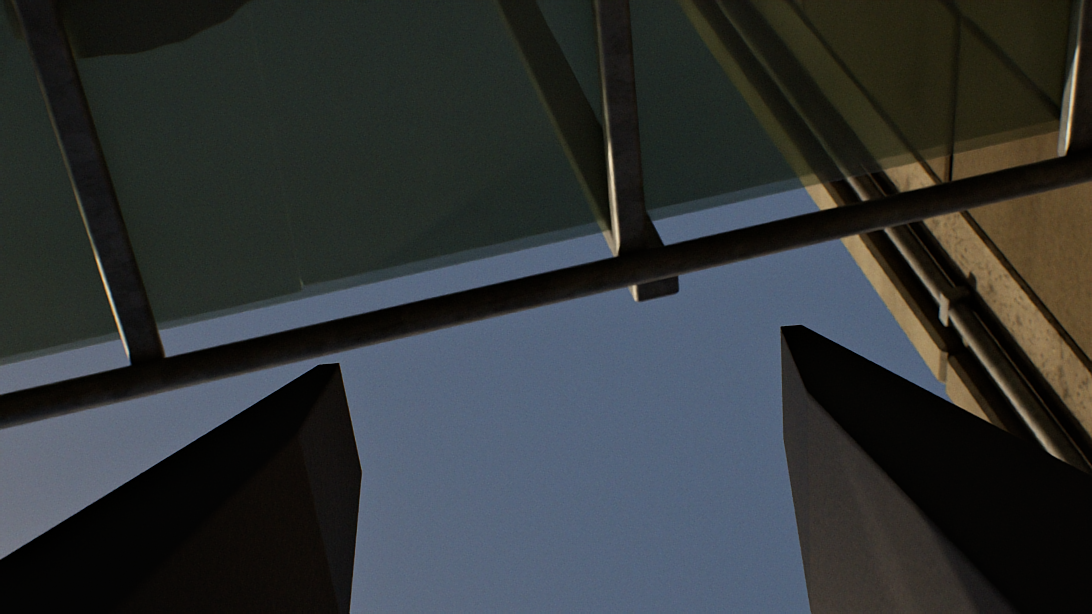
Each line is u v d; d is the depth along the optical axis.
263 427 0.102
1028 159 1.405
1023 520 0.076
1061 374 1.434
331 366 0.116
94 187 0.706
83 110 0.685
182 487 0.092
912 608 0.083
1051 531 0.075
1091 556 0.071
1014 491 0.080
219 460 0.096
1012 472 0.082
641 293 0.810
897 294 1.744
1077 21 0.789
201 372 0.761
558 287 0.785
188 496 0.091
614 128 0.754
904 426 0.091
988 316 1.566
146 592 0.079
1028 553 0.072
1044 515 0.076
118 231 0.721
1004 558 0.072
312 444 0.105
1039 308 1.451
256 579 0.094
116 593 0.078
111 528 0.087
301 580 0.102
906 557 0.083
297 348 0.767
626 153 0.763
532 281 0.785
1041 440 1.444
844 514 0.095
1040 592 0.068
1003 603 0.068
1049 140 1.357
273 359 0.766
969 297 1.593
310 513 0.103
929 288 1.633
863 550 0.092
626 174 0.770
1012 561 0.072
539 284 0.784
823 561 0.103
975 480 0.082
